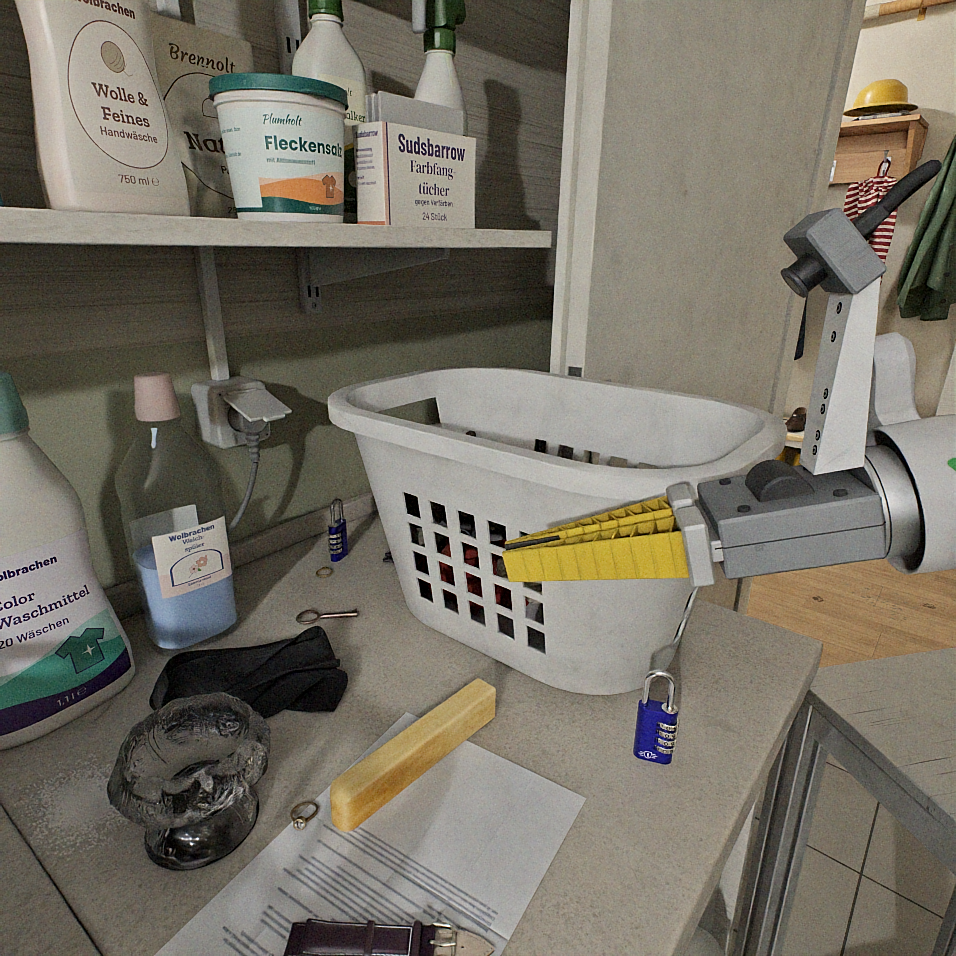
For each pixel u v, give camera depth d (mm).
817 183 1571
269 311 770
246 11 675
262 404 699
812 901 1352
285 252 770
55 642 524
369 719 550
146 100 466
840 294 300
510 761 508
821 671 757
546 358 1278
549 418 760
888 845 1480
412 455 573
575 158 727
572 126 711
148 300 660
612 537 334
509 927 387
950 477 286
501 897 404
